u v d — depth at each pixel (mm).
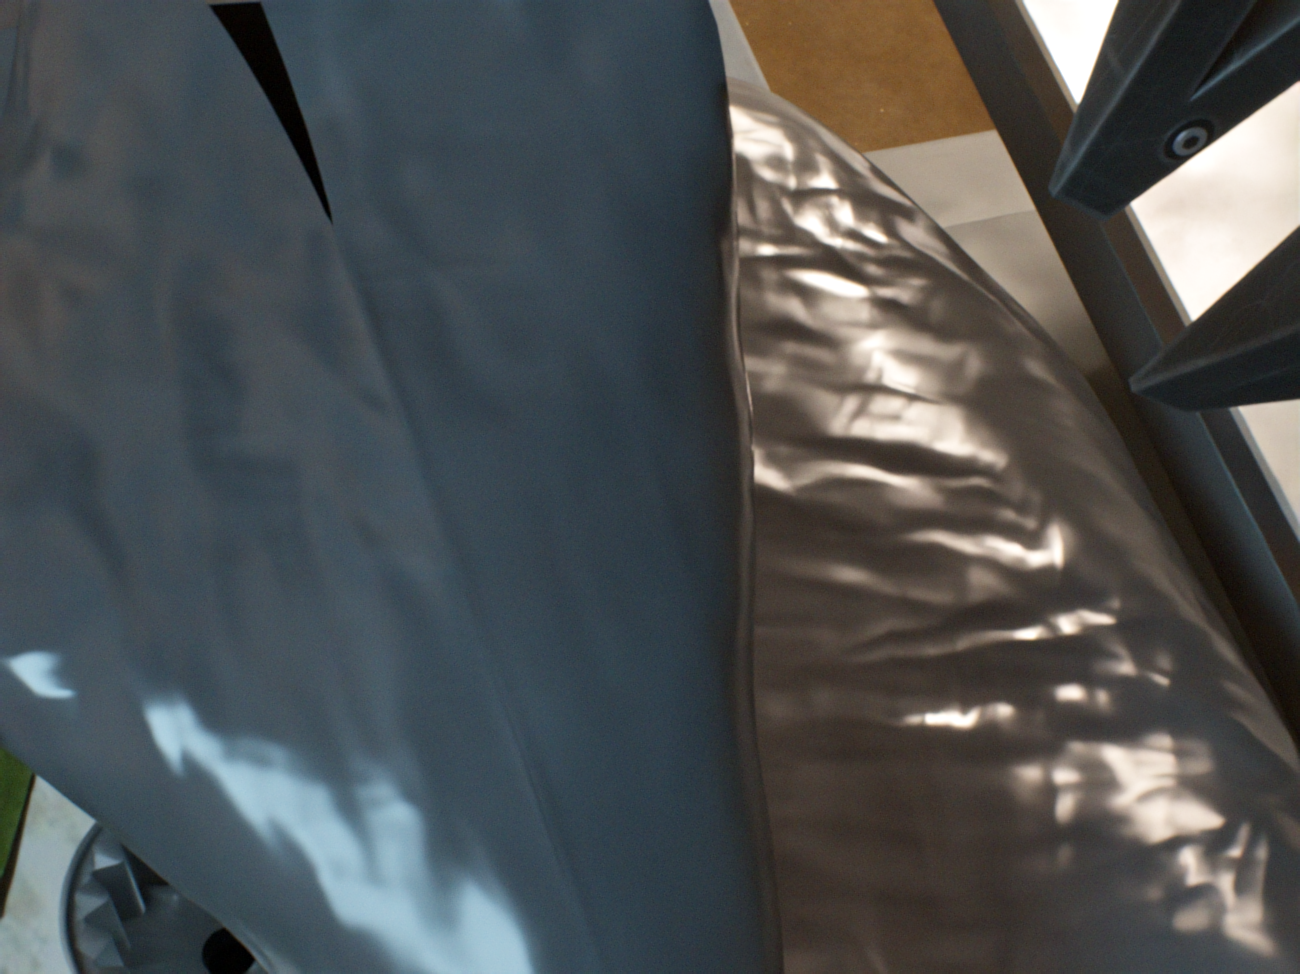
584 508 288
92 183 330
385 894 270
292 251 310
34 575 289
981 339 462
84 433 299
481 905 268
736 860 279
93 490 294
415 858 270
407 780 273
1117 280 544
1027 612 415
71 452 297
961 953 372
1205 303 511
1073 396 472
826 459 431
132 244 320
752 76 499
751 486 304
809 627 408
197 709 278
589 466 291
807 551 418
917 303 462
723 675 285
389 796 272
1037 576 420
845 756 394
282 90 367
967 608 413
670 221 310
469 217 309
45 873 375
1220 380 220
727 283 313
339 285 306
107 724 282
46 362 307
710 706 282
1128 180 241
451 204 310
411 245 308
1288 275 204
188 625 282
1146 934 370
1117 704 403
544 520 286
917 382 447
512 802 271
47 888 373
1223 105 235
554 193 309
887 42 1573
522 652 278
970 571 419
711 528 294
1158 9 222
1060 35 559
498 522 285
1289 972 363
